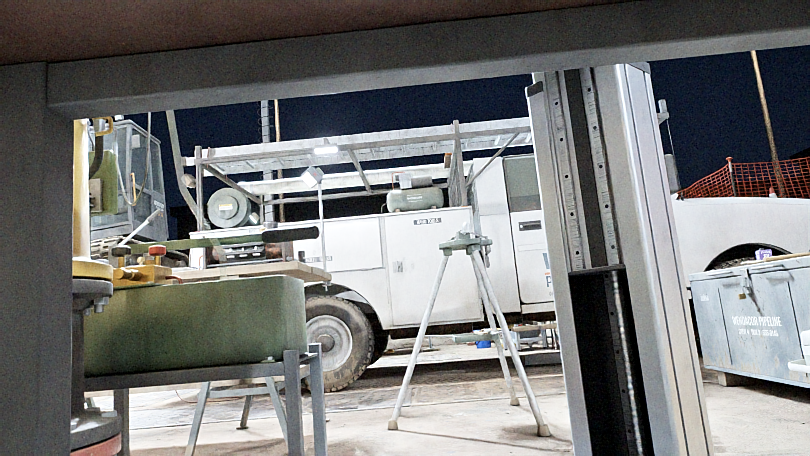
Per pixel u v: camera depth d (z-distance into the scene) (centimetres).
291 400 98.6
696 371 75.4
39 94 33.0
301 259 276.7
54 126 33.6
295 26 32.1
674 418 69.1
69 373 32.9
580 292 86.7
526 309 444.5
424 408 326.6
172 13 29.7
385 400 369.0
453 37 32.5
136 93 32.9
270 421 328.7
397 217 457.5
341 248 455.6
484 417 283.4
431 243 452.6
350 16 31.5
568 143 84.0
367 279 452.6
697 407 73.6
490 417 282.2
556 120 84.8
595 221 79.7
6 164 32.4
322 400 119.2
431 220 455.6
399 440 248.4
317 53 32.8
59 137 34.0
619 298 80.1
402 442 243.8
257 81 32.7
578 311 85.4
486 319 512.4
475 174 469.8
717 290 305.6
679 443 68.7
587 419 78.2
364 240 455.7
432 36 32.6
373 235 456.0
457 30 32.6
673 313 74.0
